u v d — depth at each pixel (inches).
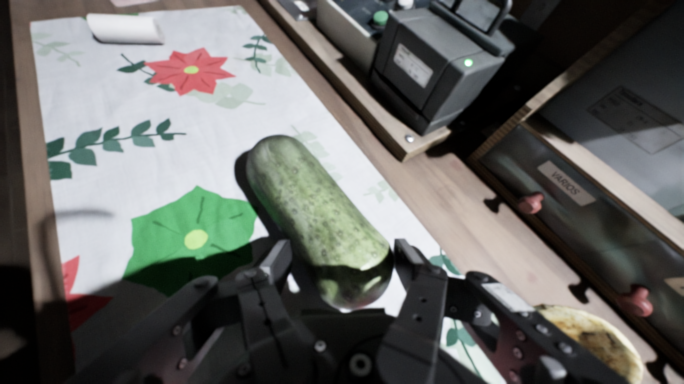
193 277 5.65
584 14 10.25
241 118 8.60
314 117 9.26
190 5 12.02
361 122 9.69
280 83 9.98
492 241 7.78
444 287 3.34
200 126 8.04
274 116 8.94
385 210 7.60
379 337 2.49
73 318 4.88
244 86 9.52
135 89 8.39
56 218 5.79
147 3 11.43
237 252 6.13
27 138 6.79
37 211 5.85
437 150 9.62
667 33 5.82
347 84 9.73
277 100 9.41
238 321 3.60
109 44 9.37
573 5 10.40
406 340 2.07
